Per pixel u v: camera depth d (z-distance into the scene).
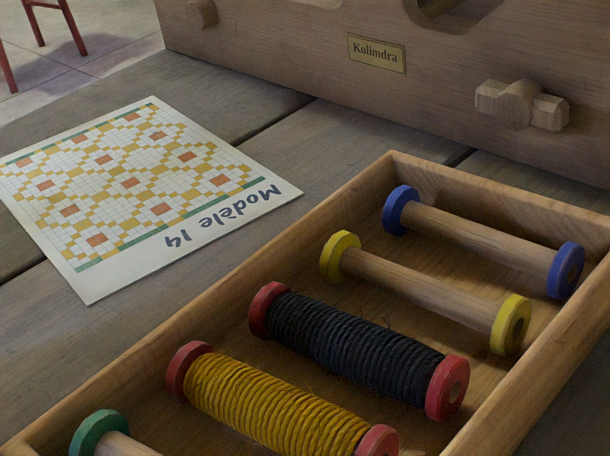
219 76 0.643
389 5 0.487
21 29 3.205
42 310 0.423
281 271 0.391
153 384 0.346
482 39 0.449
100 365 0.381
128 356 0.333
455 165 0.493
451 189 0.418
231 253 0.441
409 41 0.490
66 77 2.722
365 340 0.320
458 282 0.381
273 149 0.532
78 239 0.472
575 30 0.403
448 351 0.345
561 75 0.423
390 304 0.375
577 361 0.334
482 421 0.280
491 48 0.447
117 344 0.392
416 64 0.496
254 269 0.374
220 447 0.319
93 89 0.656
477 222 0.417
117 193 0.510
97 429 0.303
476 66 0.462
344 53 0.539
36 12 3.361
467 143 0.498
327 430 0.286
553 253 0.357
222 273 0.427
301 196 0.479
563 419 0.318
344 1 0.513
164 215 0.481
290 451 0.294
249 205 0.477
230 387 0.311
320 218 0.402
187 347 0.330
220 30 0.631
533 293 0.368
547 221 0.384
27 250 0.472
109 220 0.485
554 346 0.307
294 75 0.591
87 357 0.387
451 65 0.475
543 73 0.431
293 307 0.343
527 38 0.427
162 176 0.520
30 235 0.483
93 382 0.323
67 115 0.621
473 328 0.355
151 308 0.411
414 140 0.516
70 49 2.939
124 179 0.524
